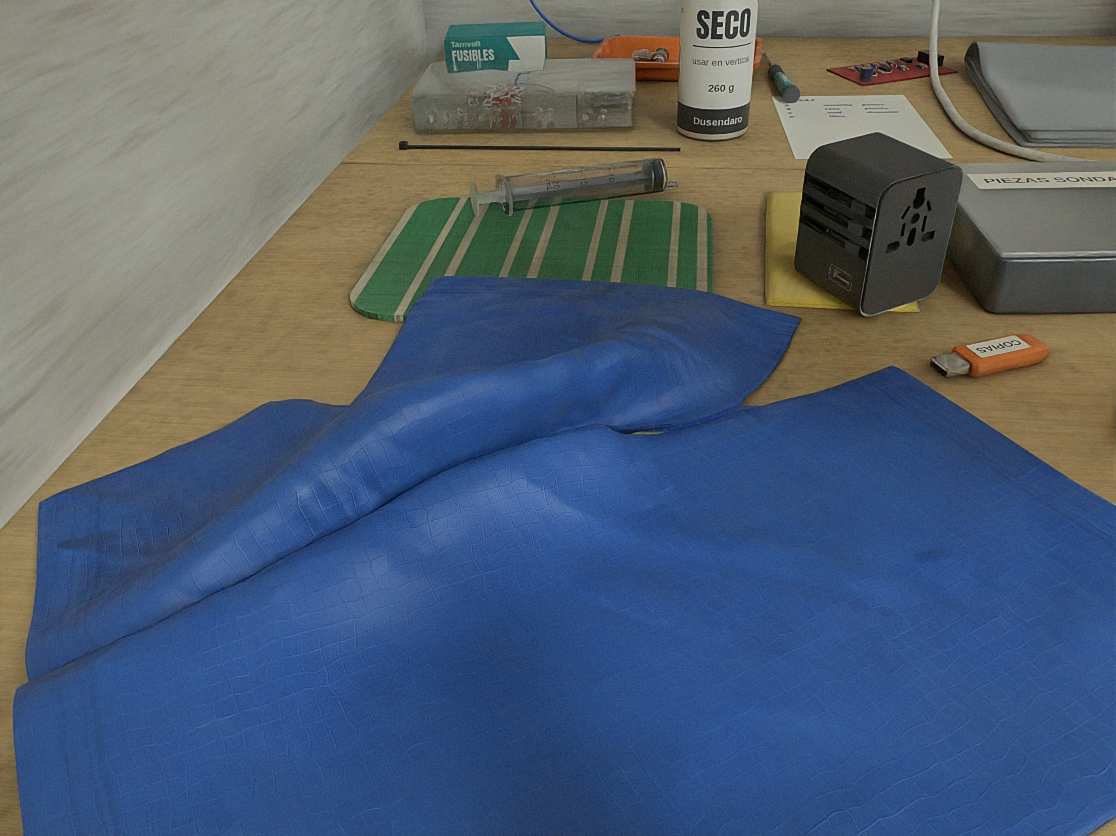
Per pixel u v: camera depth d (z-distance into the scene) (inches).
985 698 10.47
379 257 20.51
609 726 10.20
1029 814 9.30
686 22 25.17
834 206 17.24
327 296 19.38
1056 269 17.15
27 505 14.02
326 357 17.33
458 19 37.80
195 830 9.35
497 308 18.16
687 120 26.48
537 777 9.71
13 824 9.69
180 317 20.51
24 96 15.41
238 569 11.66
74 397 17.03
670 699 10.47
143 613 11.33
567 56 35.01
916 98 29.24
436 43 38.46
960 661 10.90
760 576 12.00
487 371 12.79
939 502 13.25
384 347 17.56
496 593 11.82
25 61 15.39
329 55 28.21
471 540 12.11
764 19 36.31
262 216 24.25
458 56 32.55
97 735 9.92
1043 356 16.19
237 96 22.62
